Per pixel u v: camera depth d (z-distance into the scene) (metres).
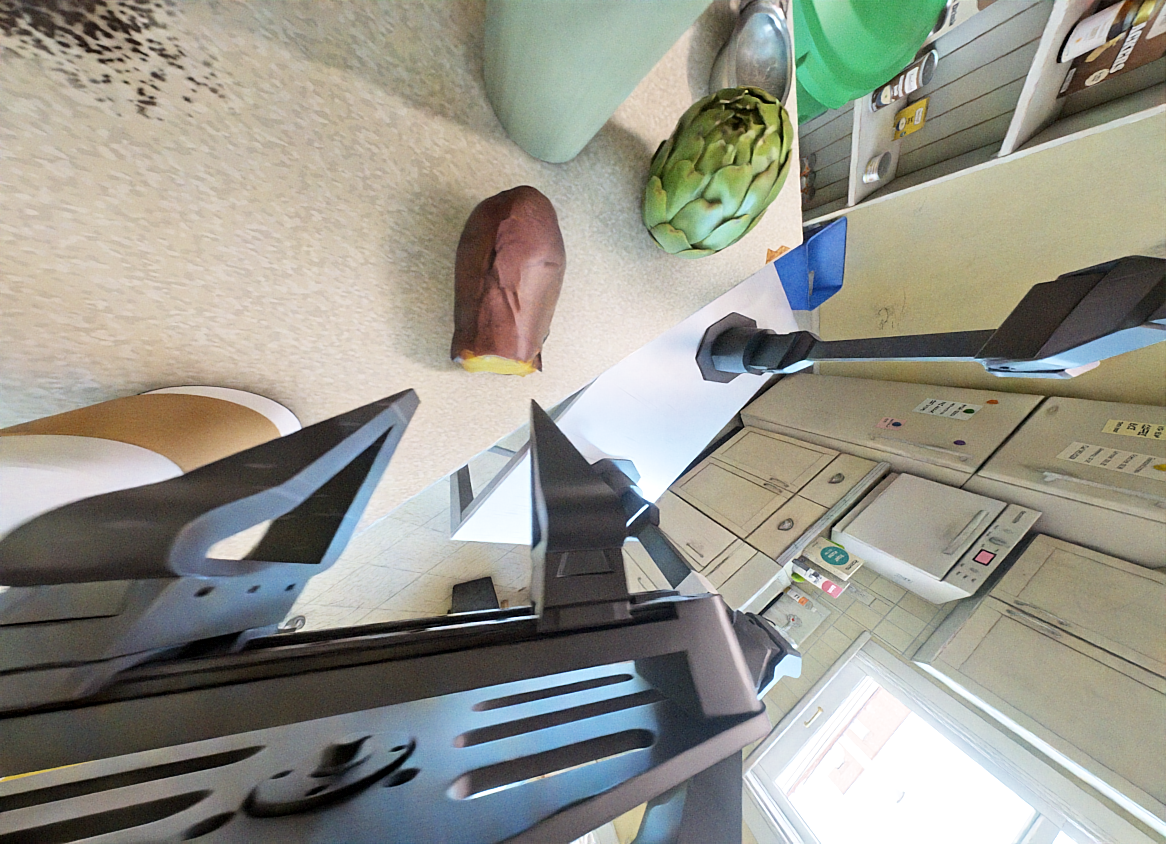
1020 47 0.695
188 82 0.110
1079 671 0.851
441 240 0.169
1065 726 0.796
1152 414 0.996
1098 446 0.992
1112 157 0.745
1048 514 1.051
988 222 0.968
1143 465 0.907
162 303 0.131
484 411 0.232
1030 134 0.701
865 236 1.217
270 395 0.164
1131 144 0.717
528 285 0.155
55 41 0.096
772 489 1.536
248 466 0.058
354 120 0.133
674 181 0.157
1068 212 0.853
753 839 1.017
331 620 1.212
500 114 0.150
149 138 0.111
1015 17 0.671
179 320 0.135
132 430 0.095
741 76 0.201
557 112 0.133
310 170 0.134
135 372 0.136
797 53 0.426
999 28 0.692
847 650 1.250
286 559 0.071
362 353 0.175
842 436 1.474
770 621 1.419
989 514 1.078
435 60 0.137
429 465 0.230
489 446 0.250
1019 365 0.218
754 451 1.804
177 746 0.053
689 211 0.166
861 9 0.396
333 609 1.192
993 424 1.198
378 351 0.179
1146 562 0.955
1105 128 0.598
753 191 0.155
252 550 0.071
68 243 0.113
